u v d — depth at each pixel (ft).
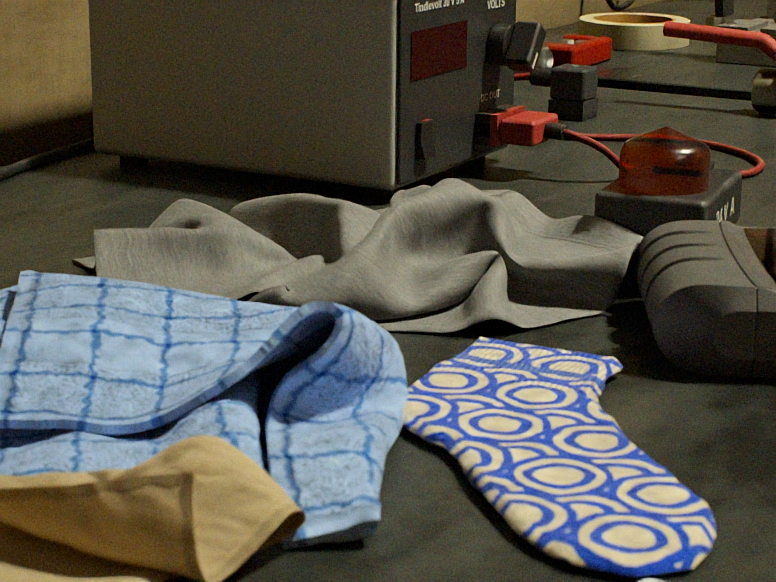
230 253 2.688
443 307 2.479
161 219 2.842
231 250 2.690
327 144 3.232
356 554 1.695
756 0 6.838
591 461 1.877
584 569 1.665
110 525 1.603
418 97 3.205
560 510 1.744
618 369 2.223
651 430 2.044
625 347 2.362
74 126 3.795
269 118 3.284
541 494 1.785
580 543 1.668
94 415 1.963
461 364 2.202
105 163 3.562
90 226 3.021
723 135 3.936
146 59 3.396
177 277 2.654
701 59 5.163
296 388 1.970
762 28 5.000
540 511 1.741
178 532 1.577
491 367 2.192
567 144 3.812
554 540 1.679
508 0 3.490
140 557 1.598
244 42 3.271
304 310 1.929
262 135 3.301
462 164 3.584
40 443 1.890
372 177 3.200
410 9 3.129
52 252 2.841
